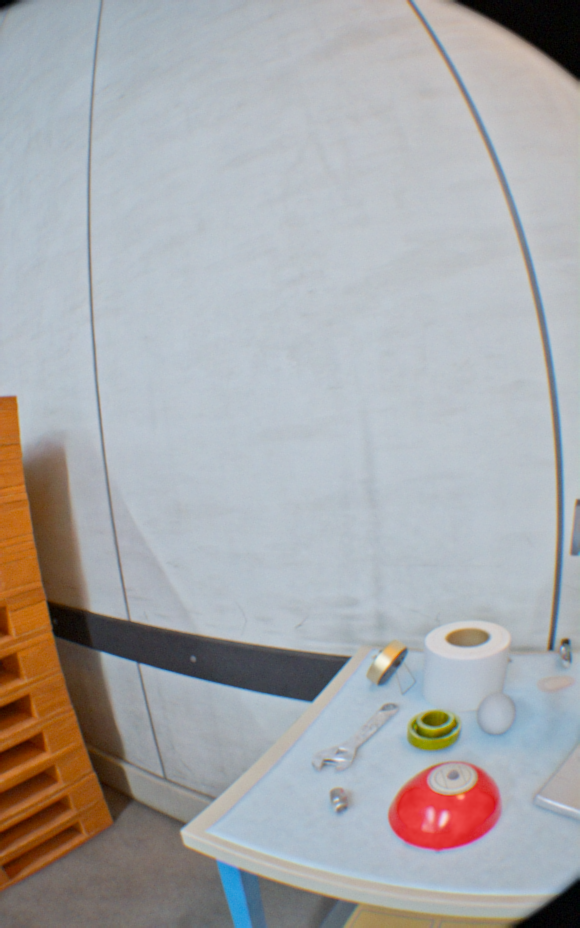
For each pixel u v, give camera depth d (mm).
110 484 1402
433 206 793
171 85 1092
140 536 1359
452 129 720
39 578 1337
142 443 1307
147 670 1436
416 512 919
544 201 656
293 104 905
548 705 584
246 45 929
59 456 1533
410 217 826
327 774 571
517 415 778
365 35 747
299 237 971
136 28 1135
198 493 1220
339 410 984
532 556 788
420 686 767
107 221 1293
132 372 1297
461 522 868
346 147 864
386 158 821
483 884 291
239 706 1244
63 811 1301
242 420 1119
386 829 432
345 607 1032
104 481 1416
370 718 685
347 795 516
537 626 788
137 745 1550
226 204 1059
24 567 1296
